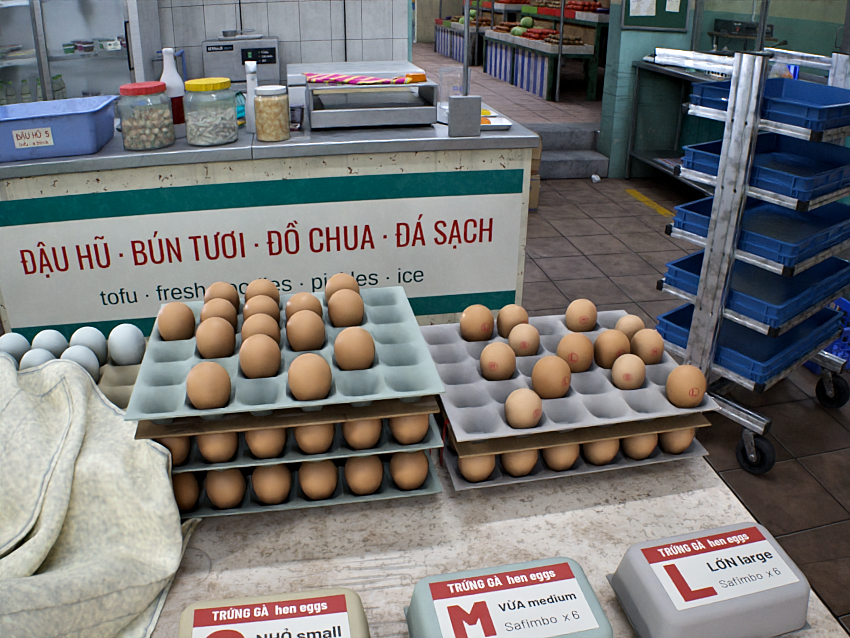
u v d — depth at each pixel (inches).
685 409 29.57
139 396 26.24
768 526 71.99
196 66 168.66
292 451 27.29
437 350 34.81
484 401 30.74
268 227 85.84
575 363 32.34
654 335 33.06
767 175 69.72
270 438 26.67
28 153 77.72
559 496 29.74
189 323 30.45
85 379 28.93
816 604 23.62
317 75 94.42
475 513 28.84
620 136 197.27
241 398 26.49
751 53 64.98
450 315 95.88
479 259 92.91
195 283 87.28
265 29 167.84
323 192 85.16
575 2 274.86
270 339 27.78
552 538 27.44
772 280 85.73
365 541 27.35
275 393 27.16
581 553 26.65
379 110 88.04
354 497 28.38
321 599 21.29
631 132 194.48
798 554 67.91
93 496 25.32
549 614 20.72
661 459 30.48
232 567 25.93
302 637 19.94
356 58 175.04
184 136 86.39
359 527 28.07
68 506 25.07
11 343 31.25
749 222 83.81
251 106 86.16
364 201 86.60
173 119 84.60
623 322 34.98
